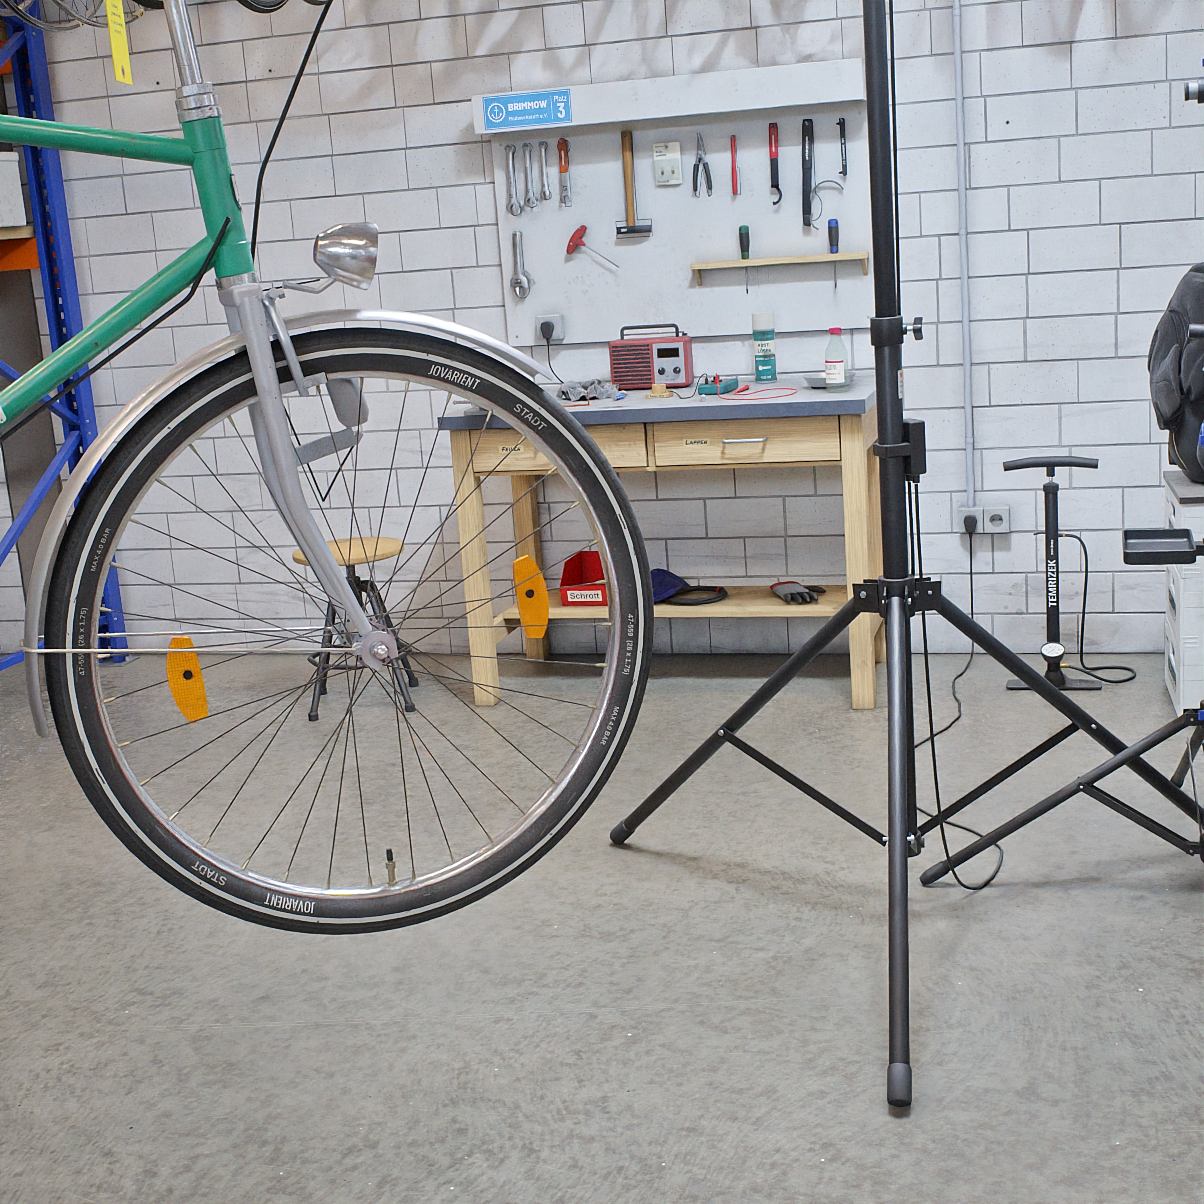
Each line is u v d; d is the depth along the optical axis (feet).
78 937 11.580
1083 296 15.840
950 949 10.390
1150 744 10.841
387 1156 8.542
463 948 10.944
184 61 5.315
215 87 17.689
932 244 16.100
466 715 16.144
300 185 17.687
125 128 18.075
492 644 16.347
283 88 17.492
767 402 14.870
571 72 16.648
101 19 17.855
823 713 15.352
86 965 11.113
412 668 18.022
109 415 18.943
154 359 18.626
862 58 15.409
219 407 5.509
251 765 15.105
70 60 18.075
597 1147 8.480
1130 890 11.041
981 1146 8.223
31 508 17.743
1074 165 15.590
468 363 5.763
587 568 17.440
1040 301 15.955
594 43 16.529
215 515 18.873
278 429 5.463
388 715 16.342
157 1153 8.729
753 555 17.298
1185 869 11.304
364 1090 9.220
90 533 5.423
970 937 10.534
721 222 16.518
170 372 5.444
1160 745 13.795
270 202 17.835
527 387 5.860
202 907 11.946
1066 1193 7.783
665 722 15.446
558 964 10.603
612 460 15.466
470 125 17.044
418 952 10.934
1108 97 15.376
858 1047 9.279
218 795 14.351
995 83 15.607
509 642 18.266
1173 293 15.615
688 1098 8.883
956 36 15.505
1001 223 15.885
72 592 5.435
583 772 6.191
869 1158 8.196
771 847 12.260
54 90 18.196
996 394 16.266
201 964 10.997
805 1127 8.517
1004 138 15.700
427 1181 8.290
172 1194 8.338
